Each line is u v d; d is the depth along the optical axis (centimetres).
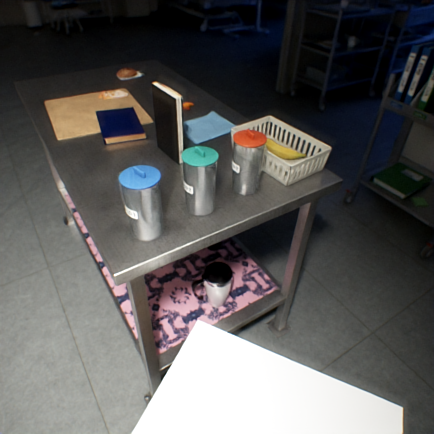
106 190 101.6
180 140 108.8
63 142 122.5
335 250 205.3
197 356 79.3
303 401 72.4
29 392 139.0
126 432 129.2
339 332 164.0
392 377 147.8
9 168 262.3
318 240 211.4
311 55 382.8
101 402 137.1
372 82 382.6
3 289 177.2
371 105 374.0
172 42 544.7
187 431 67.5
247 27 596.7
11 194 237.9
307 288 183.2
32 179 252.0
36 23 590.9
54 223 216.6
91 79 171.0
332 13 315.9
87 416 132.9
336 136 316.4
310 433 67.7
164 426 68.0
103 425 130.7
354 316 170.9
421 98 181.6
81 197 98.8
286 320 160.8
